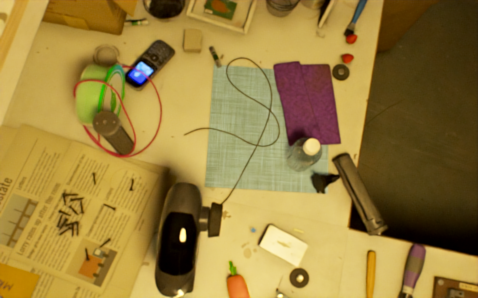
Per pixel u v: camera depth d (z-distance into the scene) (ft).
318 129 3.147
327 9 3.112
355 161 3.166
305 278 2.918
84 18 3.017
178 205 2.190
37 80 3.056
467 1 6.844
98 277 2.780
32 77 3.058
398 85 6.377
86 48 3.149
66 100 3.045
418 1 4.954
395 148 6.144
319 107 3.215
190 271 2.249
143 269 2.841
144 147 3.027
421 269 2.947
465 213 6.031
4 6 1.157
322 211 3.055
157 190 2.953
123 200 2.908
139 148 3.022
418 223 5.927
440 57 6.560
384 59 6.452
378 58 6.445
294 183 3.075
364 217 2.973
